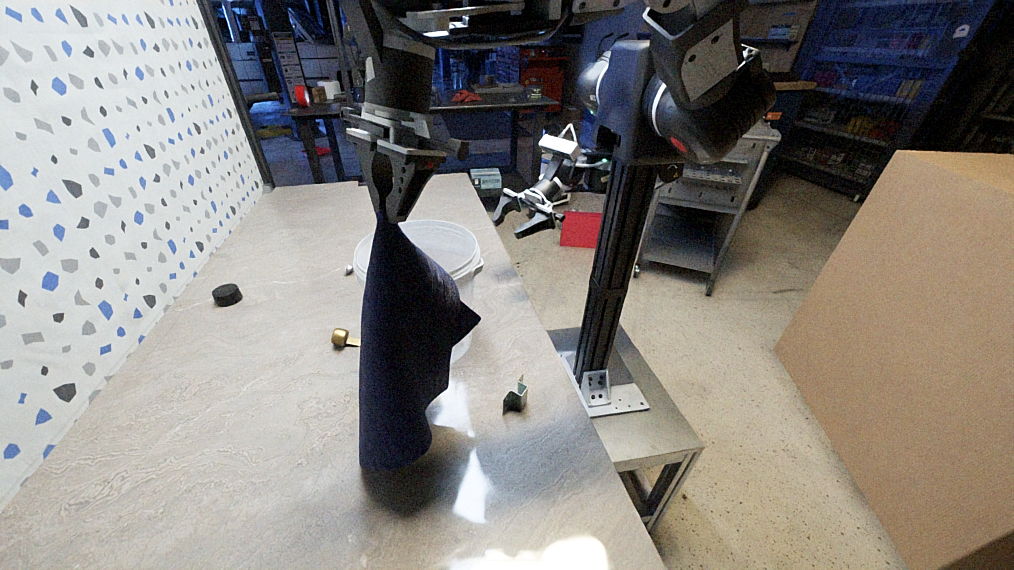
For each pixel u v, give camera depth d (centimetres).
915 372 106.7
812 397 145.4
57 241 57.2
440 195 132.9
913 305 109.3
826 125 356.8
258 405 58.6
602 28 504.3
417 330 43.9
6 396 48.0
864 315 125.7
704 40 34.6
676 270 230.8
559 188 75.3
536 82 577.4
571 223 247.8
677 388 155.1
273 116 682.3
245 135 127.8
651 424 88.1
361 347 40.6
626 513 44.8
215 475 49.3
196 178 95.8
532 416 56.3
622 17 455.1
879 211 124.3
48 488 48.2
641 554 41.3
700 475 124.8
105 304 64.3
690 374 161.3
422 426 42.1
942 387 99.1
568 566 40.5
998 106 393.2
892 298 116.2
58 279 56.6
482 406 57.9
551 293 212.2
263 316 77.1
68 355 56.7
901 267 114.3
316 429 54.9
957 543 91.9
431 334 46.6
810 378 147.5
